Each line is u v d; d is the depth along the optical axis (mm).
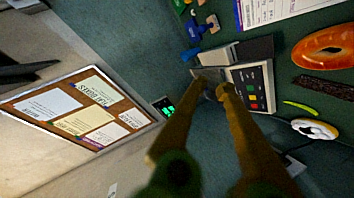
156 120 732
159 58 584
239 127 70
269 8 219
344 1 153
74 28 432
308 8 180
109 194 375
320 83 226
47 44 425
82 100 535
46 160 606
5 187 592
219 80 408
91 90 529
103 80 530
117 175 436
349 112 234
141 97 640
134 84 596
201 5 343
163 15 512
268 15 228
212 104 733
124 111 629
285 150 342
